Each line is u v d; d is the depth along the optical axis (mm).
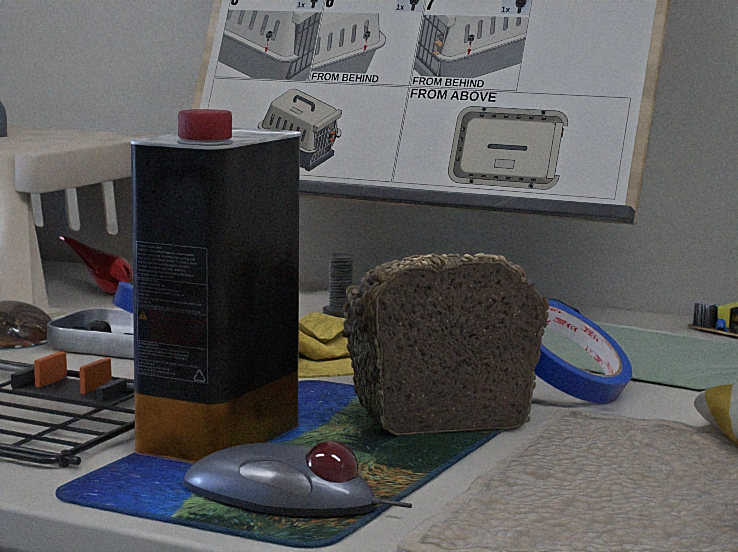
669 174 1382
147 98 1614
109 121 1640
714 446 979
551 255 1444
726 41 1341
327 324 1238
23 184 1342
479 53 1349
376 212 1518
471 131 1335
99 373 1087
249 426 958
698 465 942
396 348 991
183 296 920
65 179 1366
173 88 1598
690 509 862
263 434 975
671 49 1364
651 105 1275
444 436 1003
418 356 995
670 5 1358
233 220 917
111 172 1429
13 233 1350
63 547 853
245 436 954
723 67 1346
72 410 1058
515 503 867
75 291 1456
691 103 1363
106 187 1655
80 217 1578
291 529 829
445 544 807
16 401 1077
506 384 1014
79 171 1384
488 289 998
